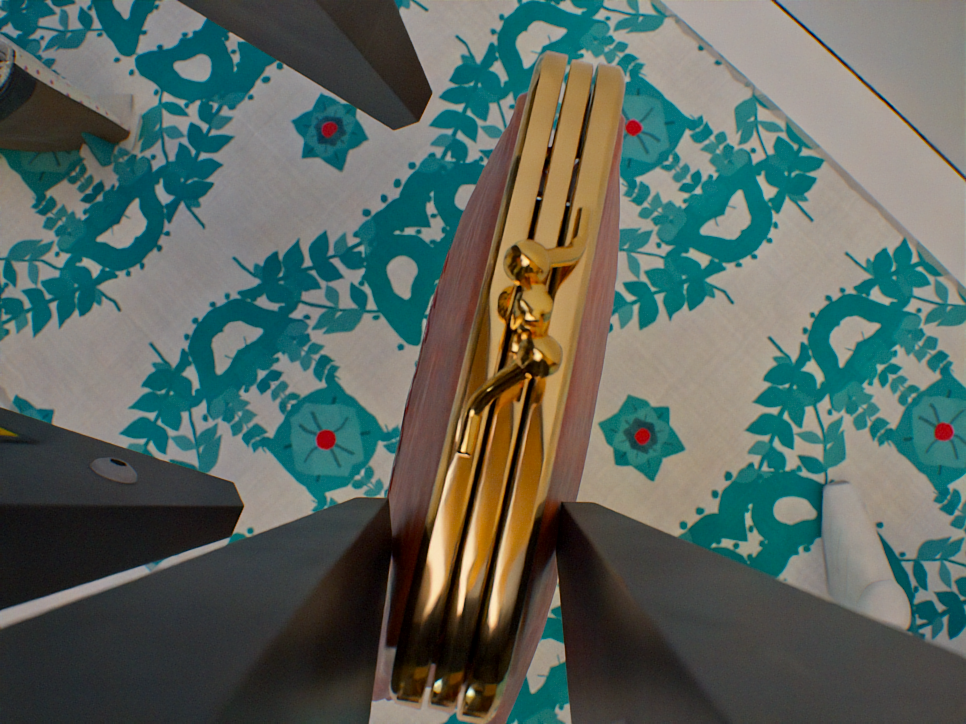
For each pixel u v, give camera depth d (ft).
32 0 1.197
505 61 1.159
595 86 0.336
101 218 1.156
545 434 0.290
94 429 1.124
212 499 0.323
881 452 1.085
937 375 1.093
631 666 0.187
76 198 1.160
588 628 0.259
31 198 1.163
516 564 0.278
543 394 0.294
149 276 1.144
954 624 1.058
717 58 1.150
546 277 0.309
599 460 1.097
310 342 1.126
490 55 1.157
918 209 1.121
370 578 0.294
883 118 1.136
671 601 0.185
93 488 0.268
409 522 0.342
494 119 1.151
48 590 0.247
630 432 1.100
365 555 0.280
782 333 1.106
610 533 0.275
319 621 0.196
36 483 0.247
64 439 0.308
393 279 1.132
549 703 1.067
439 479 0.288
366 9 0.281
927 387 1.092
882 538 1.074
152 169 1.160
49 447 0.289
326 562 0.220
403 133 1.153
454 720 1.068
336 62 0.311
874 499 1.079
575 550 0.299
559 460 0.331
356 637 0.260
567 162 0.324
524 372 0.268
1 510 0.218
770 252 1.118
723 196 1.129
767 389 1.099
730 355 1.106
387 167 1.148
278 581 0.196
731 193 1.129
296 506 1.104
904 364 1.096
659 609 0.178
